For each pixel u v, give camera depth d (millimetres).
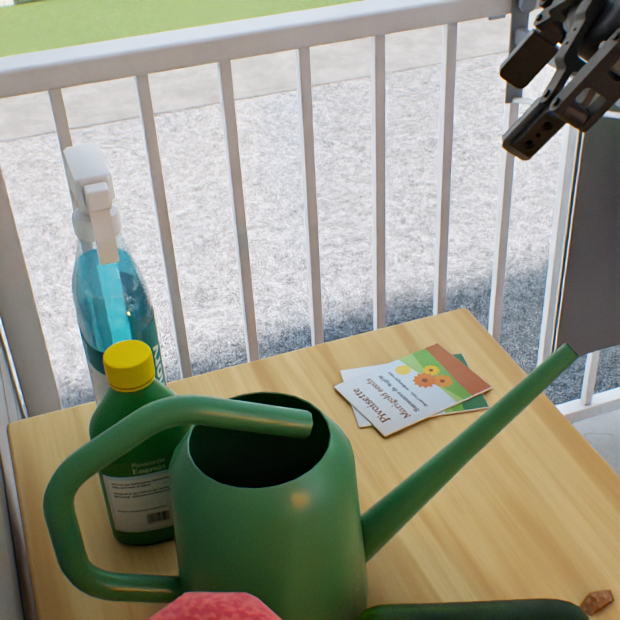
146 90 1236
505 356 892
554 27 626
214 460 662
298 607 594
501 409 633
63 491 560
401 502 651
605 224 1483
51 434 829
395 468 777
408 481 653
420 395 845
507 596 669
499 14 1335
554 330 1589
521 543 708
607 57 518
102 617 669
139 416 553
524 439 799
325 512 569
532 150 582
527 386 629
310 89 1316
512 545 706
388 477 769
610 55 517
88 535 732
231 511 557
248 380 879
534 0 1314
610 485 752
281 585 581
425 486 646
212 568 583
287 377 880
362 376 870
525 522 724
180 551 611
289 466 685
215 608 277
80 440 821
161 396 659
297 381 875
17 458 806
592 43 553
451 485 759
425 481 646
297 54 1289
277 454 678
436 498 748
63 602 681
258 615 280
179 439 674
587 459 777
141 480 680
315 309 1523
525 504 739
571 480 758
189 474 574
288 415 583
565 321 1568
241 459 676
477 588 676
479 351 900
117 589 619
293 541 565
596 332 1610
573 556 696
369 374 872
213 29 1234
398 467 778
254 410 574
